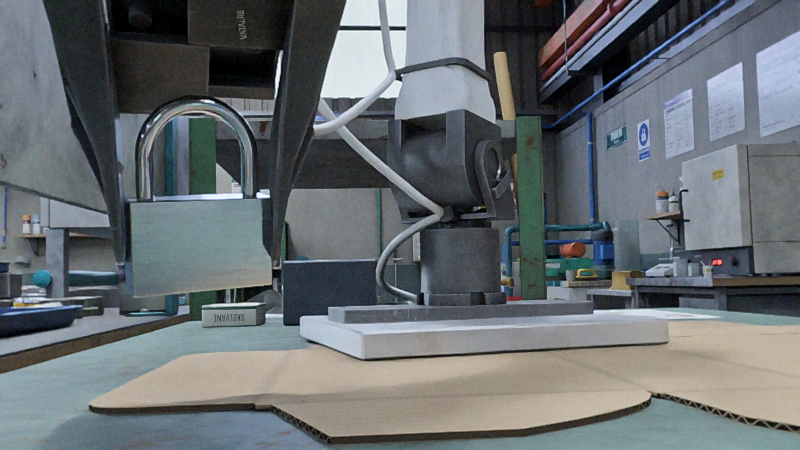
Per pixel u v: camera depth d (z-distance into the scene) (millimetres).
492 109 569
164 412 300
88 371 453
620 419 265
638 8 5387
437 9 553
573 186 7421
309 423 255
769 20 4058
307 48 304
